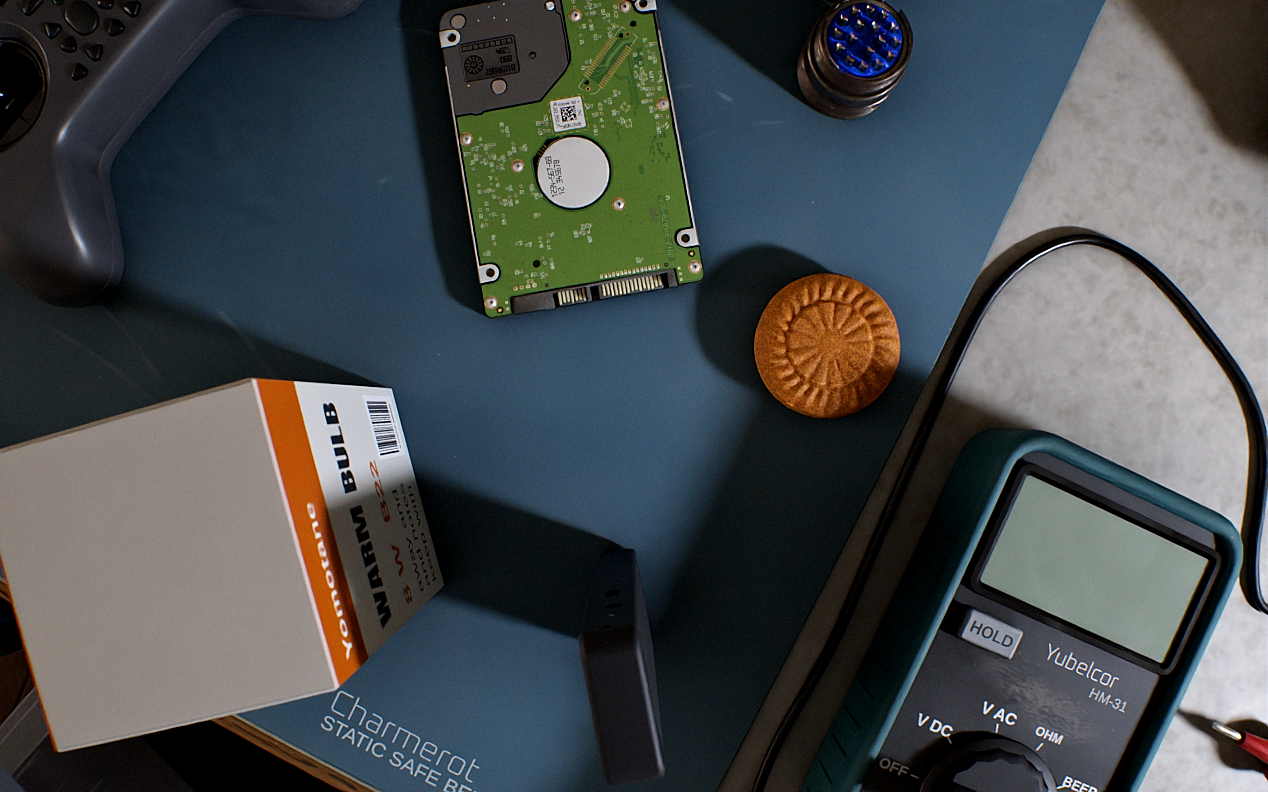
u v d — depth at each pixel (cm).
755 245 33.4
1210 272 33.7
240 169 33.4
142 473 20.7
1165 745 33.5
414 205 33.4
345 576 23.3
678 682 33.3
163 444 20.8
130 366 33.3
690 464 33.3
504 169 32.7
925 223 33.4
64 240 30.2
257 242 33.4
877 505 33.6
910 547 33.5
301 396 23.6
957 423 33.6
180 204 33.4
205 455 20.8
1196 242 33.7
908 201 33.5
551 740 33.2
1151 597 29.8
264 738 33.4
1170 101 33.7
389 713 33.2
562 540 33.3
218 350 33.3
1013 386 33.6
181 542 20.7
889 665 30.5
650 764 20.9
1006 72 33.5
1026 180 33.7
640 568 33.3
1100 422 33.6
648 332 33.4
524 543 33.3
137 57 30.2
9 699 107.0
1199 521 29.6
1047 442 29.6
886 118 33.5
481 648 33.3
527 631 33.3
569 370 33.4
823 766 31.9
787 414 33.4
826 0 33.4
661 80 32.8
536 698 33.3
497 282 32.7
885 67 30.2
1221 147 33.7
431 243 33.4
